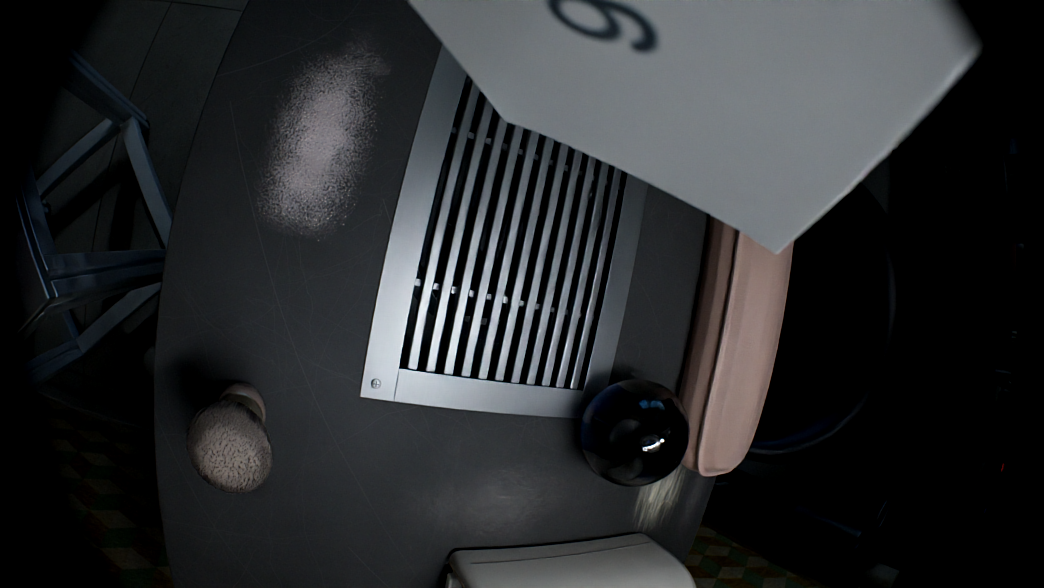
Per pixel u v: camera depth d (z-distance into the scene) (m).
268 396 0.249
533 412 0.328
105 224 0.703
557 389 0.335
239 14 0.791
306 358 0.259
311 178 0.252
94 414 0.645
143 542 0.410
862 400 0.667
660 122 0.068
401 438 0.288
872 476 1.985
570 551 0.334
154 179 0.655
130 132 0.614
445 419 0.301
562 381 0.336
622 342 0.359
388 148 0.271
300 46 0.238
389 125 0.270
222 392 0.224
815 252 0.802
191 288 0.224
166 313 0.217
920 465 1.712
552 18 0.054
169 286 0.217
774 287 0.348
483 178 0.300
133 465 0.577
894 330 0.661
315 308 0.260
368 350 0.275
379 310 0.276
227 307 0.235
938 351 1.787
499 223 0.306
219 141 0.223
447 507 0.306
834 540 0.776
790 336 0.860
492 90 0.096
